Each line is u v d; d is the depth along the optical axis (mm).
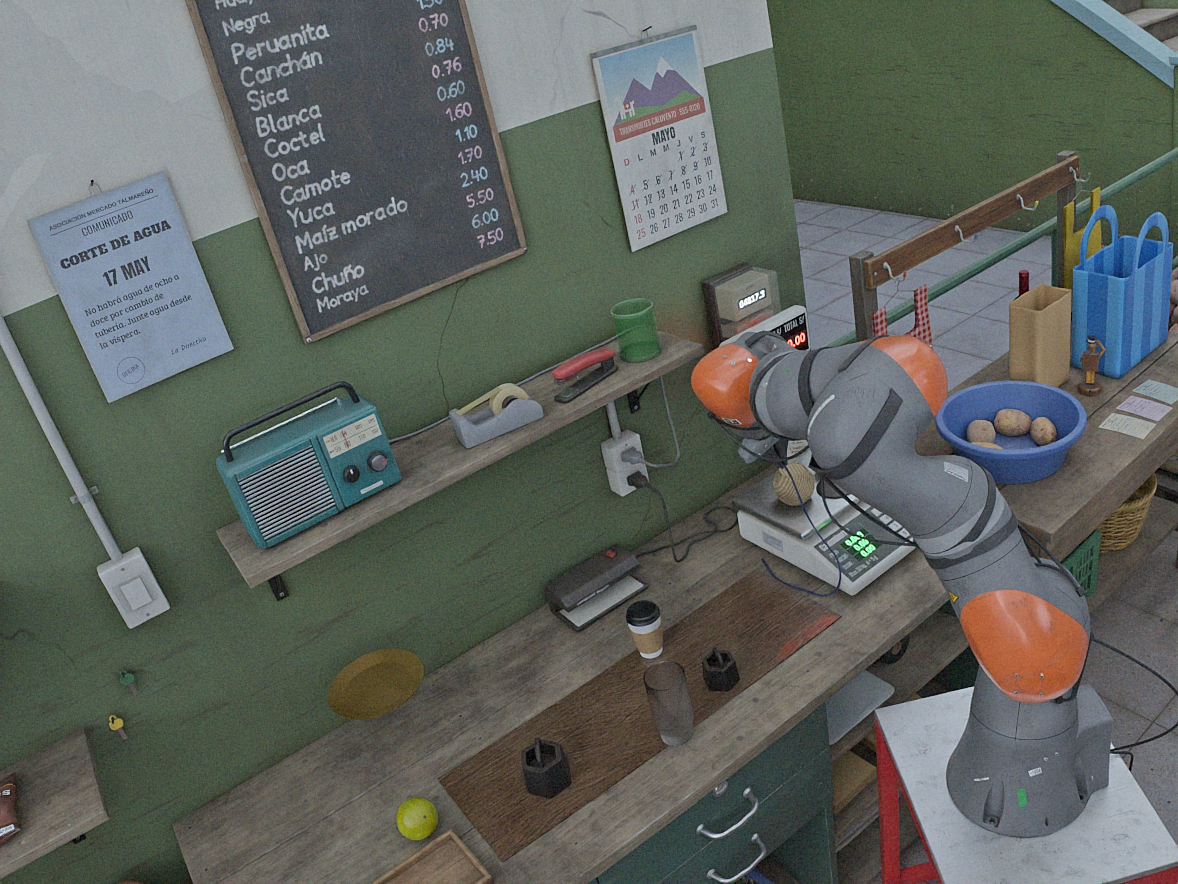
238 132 1347
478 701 1755
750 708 1595
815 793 1714
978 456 2104
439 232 1591
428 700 1785
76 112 1221
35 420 1306
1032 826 1367
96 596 1430
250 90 1343
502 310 1720
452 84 1525
